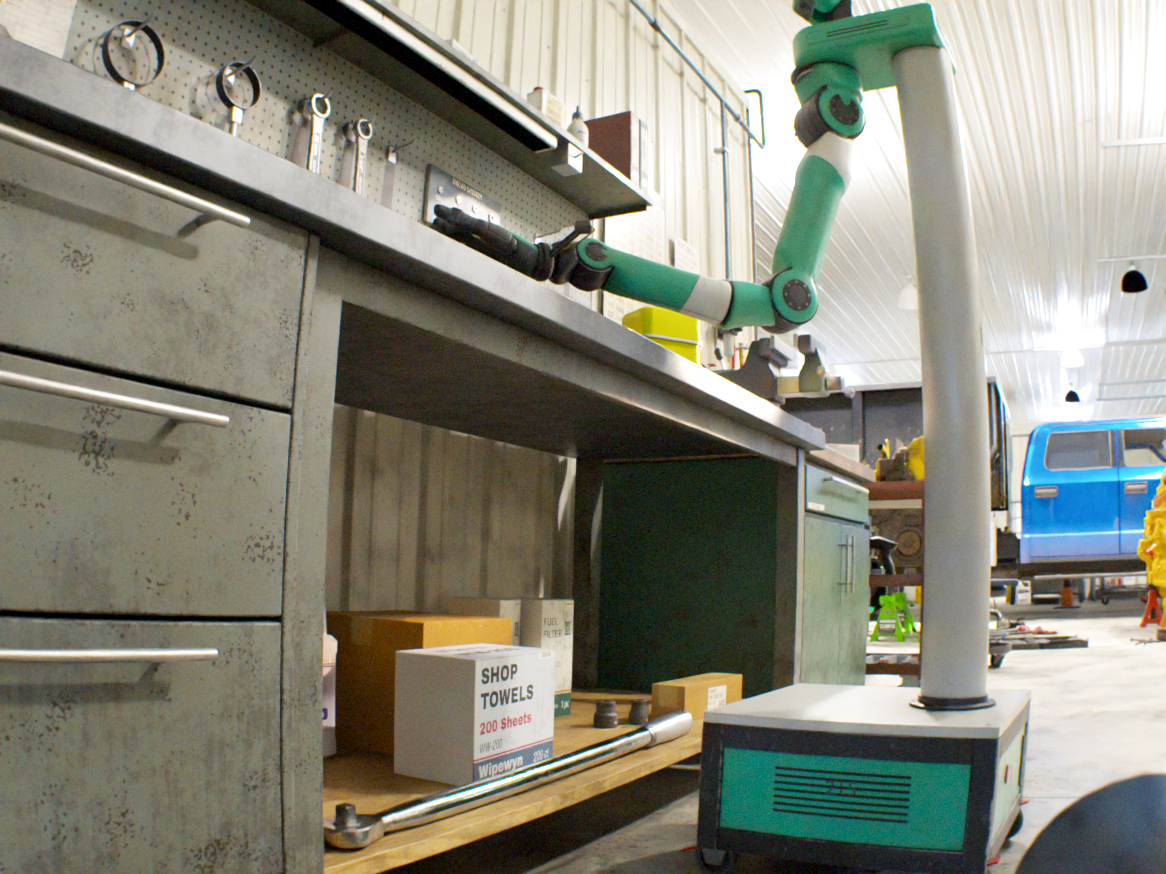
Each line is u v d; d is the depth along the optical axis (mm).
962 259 1511
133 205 701
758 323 1619
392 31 1757
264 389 829
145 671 692
